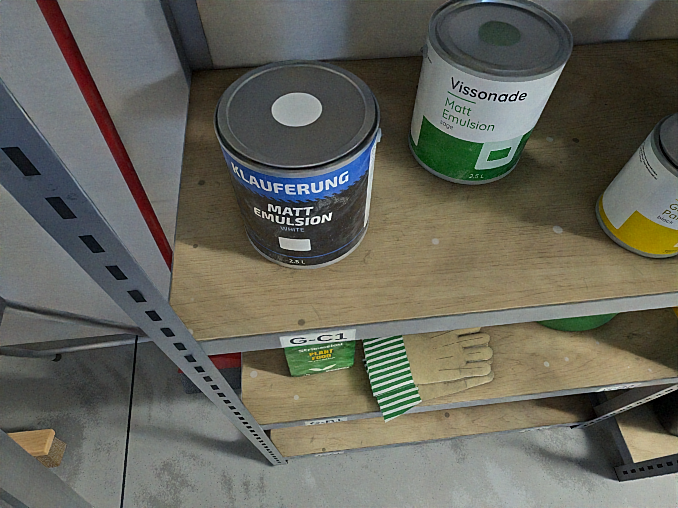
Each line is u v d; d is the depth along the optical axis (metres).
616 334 0.915
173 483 1.243
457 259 0.504
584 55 0.703
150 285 0.341
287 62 0.433
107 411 1.344
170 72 0.689
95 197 0.908
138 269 0.320
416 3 0.640
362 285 0.487
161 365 1.419
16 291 1.179
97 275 0.321
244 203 0.436
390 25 0.664
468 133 0.496
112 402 1.358
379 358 0.853
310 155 0.371
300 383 0.860
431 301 0.477
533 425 1.232
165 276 1.198
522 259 0.505
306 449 1.198
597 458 1.280
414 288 0.485
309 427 1.227
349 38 0.674
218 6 0.613
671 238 0.475
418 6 0.644
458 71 0.446
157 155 0.830
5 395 1.368
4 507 0.703
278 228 0.436
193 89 0.657
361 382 0.862
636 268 0.499
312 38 0.668
